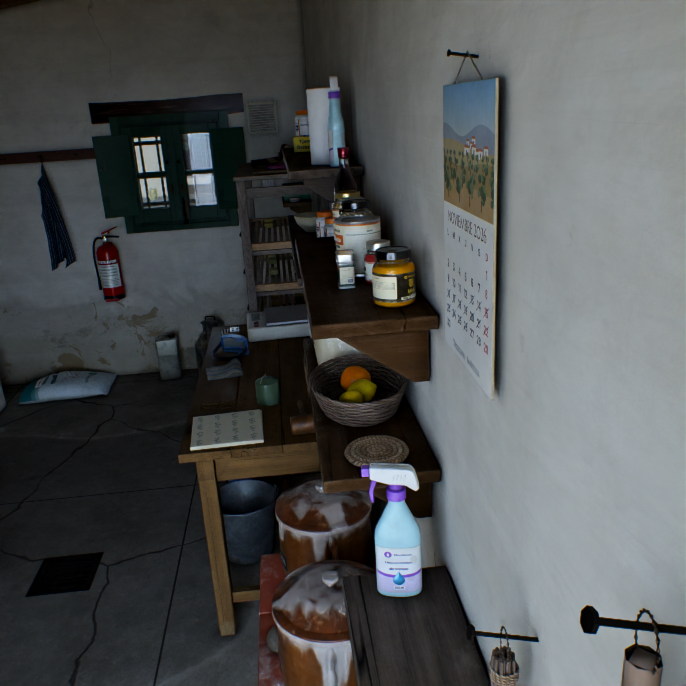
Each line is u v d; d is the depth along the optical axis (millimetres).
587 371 607
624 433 548
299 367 2900
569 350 642
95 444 4077
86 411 4553
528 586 827
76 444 4092
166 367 4981
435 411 1291
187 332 5112
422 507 1385
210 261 4960
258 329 3217
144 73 4519
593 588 636
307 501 1939
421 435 1400
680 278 451
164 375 4997
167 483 3590
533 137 685
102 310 4999
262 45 4533
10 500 3522
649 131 472
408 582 1209
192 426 2379
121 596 2757
